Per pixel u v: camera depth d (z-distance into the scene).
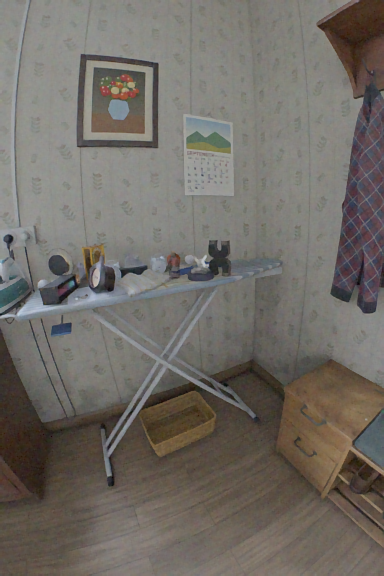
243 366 1.550
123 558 0.458
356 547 0.459
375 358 0.778
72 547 0.452
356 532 0.511
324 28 0.511
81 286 0.743
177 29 0.827
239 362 1.540
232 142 1.136
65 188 0.814
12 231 0.715
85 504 0.628
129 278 0.753
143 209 1.007
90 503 0.637
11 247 0.726
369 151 0.562
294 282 1.139
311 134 0.878
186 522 0.617
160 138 0.961
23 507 0.534
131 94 0.830
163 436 1.025
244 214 1.290
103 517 0.592
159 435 1.027
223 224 1.237
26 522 0.482
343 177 0.797
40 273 0.833
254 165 1.249
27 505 0.548
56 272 0.738
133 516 0.618
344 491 0.649
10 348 0.807
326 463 0.651
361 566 0.391
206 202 1.157
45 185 0.768
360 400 0.695
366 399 0.694
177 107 0.956
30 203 0.753
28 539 0.424
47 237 0.820
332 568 0.411
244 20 0.967
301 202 1.014
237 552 0.508
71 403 0.949
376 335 0.770
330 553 0.462
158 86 0.883
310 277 1.041
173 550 0.510
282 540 0.537
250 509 0.668
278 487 0.752
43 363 0.817
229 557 0.492
